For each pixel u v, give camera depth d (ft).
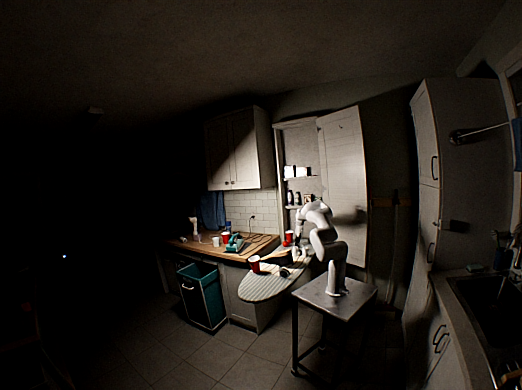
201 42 3.123
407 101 4.283
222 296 5.936
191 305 5.566
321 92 5.535
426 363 1.772
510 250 1.725
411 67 3.814
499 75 1.546
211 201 7.865
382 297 5.113
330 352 4.159
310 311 6.270
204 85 5.095
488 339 1.157
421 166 3.825
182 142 7.847
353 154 4.354
